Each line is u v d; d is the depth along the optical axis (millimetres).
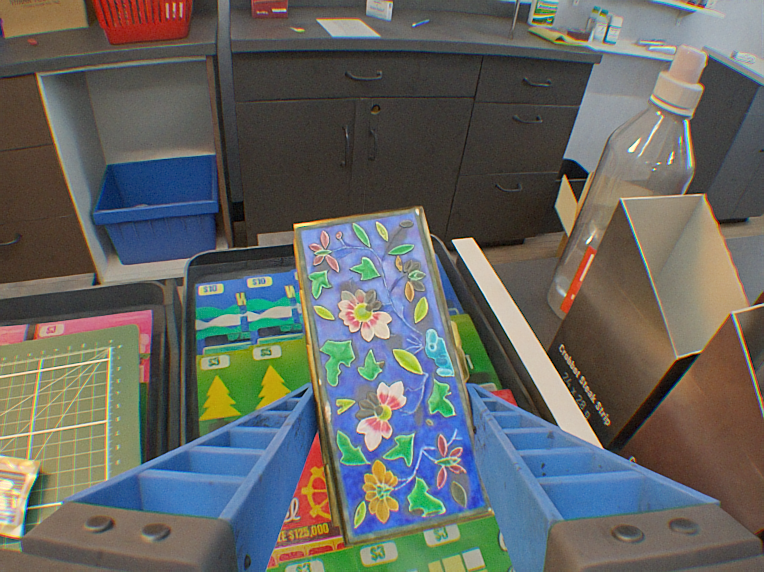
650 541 61
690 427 260
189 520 69
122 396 284
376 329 149
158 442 295
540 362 341
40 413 266
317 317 150
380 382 144
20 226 1344
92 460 250
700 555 58
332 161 1557
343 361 145
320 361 145
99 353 306
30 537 59
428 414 142
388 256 159
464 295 441
